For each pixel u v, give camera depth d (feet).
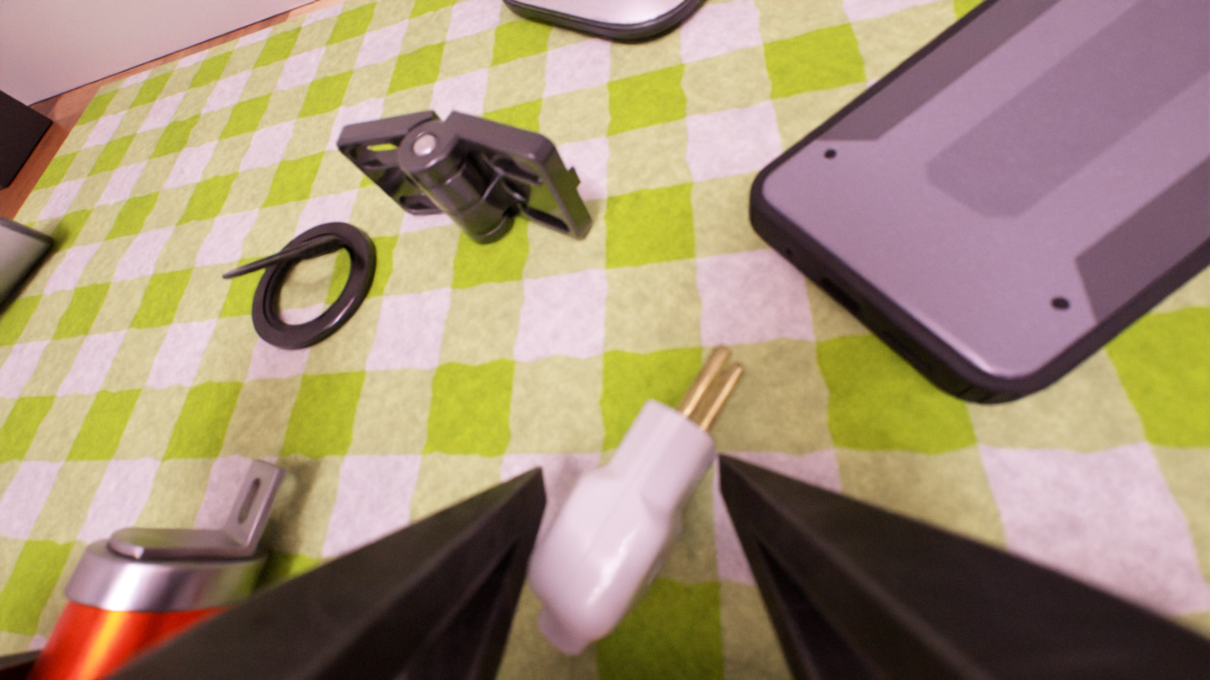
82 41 1.053
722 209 0.455
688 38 0.567
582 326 0.449
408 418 0.466
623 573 0.246
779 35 0.524
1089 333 0.290
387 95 0.716
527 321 0.470
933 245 0.338
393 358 0.503
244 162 0.763
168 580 0.347
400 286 0.543
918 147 0.373
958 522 0.305
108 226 0.814
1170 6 0.359
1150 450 0.291
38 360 0.709
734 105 0.502
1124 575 0.272
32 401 0.670
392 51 0.765
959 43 0.402
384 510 0.433
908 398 0.342
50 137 1.095
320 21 0.891
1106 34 0.365
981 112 0.369
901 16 0.484
